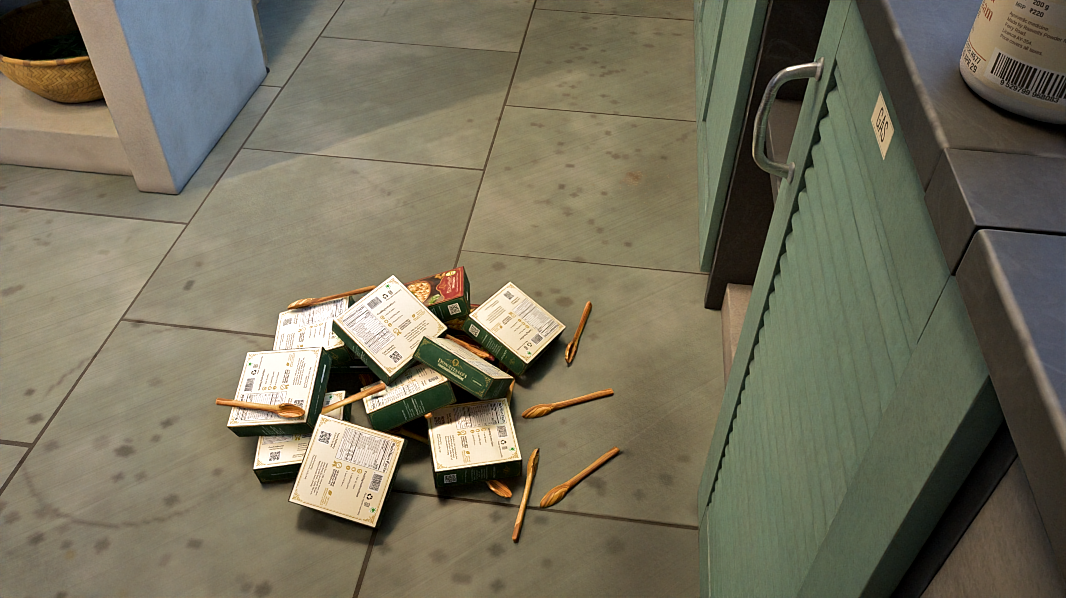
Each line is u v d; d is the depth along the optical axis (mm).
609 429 1342
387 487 1183
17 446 1300
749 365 950
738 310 1446
